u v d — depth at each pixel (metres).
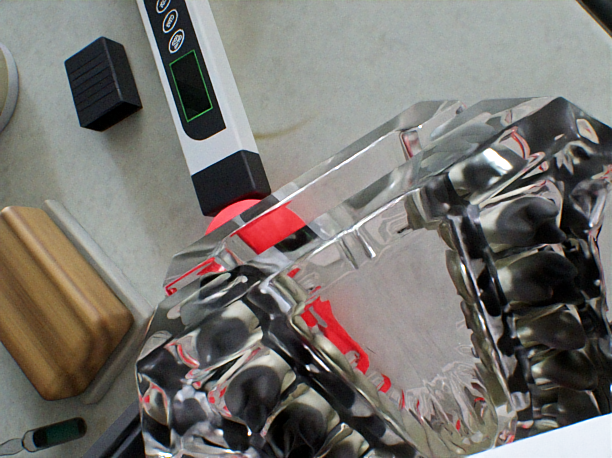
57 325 0.297
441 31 0.263
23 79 0.362
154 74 0.323
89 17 0.343
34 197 0.354
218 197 0.287
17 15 0.366
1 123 0.361
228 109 0.288
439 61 0.263
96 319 0.289
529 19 0.249
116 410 0.324
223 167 0.287
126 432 0.107
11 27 0.368
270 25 0.297
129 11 0.332
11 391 0.355
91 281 0.306
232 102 0.292
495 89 0.253
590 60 0.239
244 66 0.302
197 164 0.293
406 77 0.269
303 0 0.290
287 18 0.293
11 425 0.353
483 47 0.256
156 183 0.320
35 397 0.347
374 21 0.276
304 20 0.290
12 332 0.308
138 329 0.308
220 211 0.291
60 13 0.352
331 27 0.284
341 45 0.281
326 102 0.283
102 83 0.318
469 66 0.258
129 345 0.311
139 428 0.108
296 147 0.288
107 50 0.318
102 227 0.333
